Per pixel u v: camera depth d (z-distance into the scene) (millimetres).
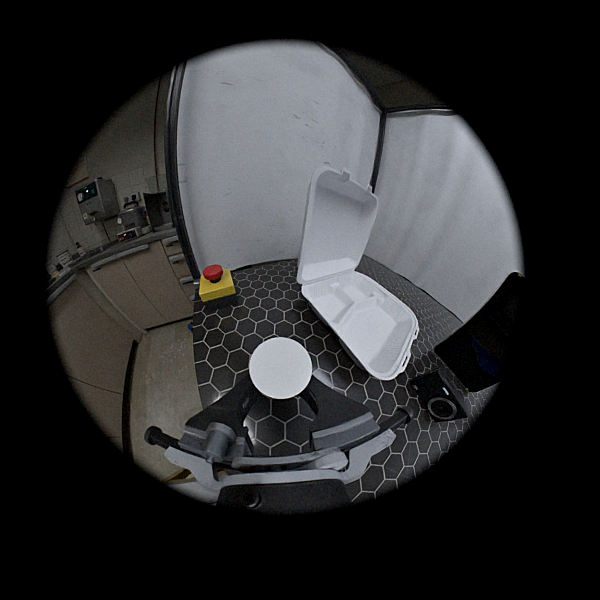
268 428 71
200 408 389
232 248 301
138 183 379
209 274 180
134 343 517
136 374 353
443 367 86
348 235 273
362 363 106
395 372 88
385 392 94
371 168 358
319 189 168
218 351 145
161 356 570
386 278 390
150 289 550
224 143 138
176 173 117
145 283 510
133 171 293
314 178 120
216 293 190
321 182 154
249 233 308
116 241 371
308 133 186
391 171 308
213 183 182
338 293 265
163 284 604
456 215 147
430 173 170
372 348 160
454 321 178
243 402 61
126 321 489
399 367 92
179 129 75
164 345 654
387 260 492
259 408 91
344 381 121
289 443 57
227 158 163
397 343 138
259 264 1429
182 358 629
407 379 100
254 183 231
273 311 226
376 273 415
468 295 151
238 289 268
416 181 236
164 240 468
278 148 196
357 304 227
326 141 213
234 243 298
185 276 692
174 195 137
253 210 274
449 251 213
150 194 396
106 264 267
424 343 147
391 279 389
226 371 123
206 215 215
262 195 260
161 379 433
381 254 515
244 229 293
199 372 112
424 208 256
